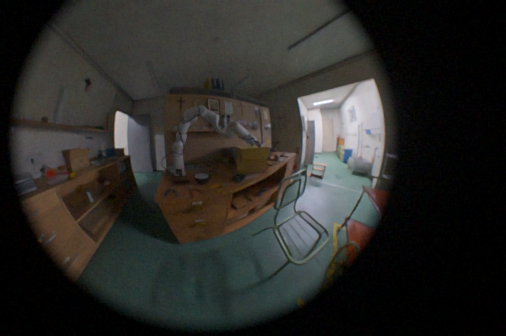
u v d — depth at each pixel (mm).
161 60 1106
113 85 1046
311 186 564
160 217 821
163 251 240
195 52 1056
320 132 1511
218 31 544
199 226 457
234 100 1282
